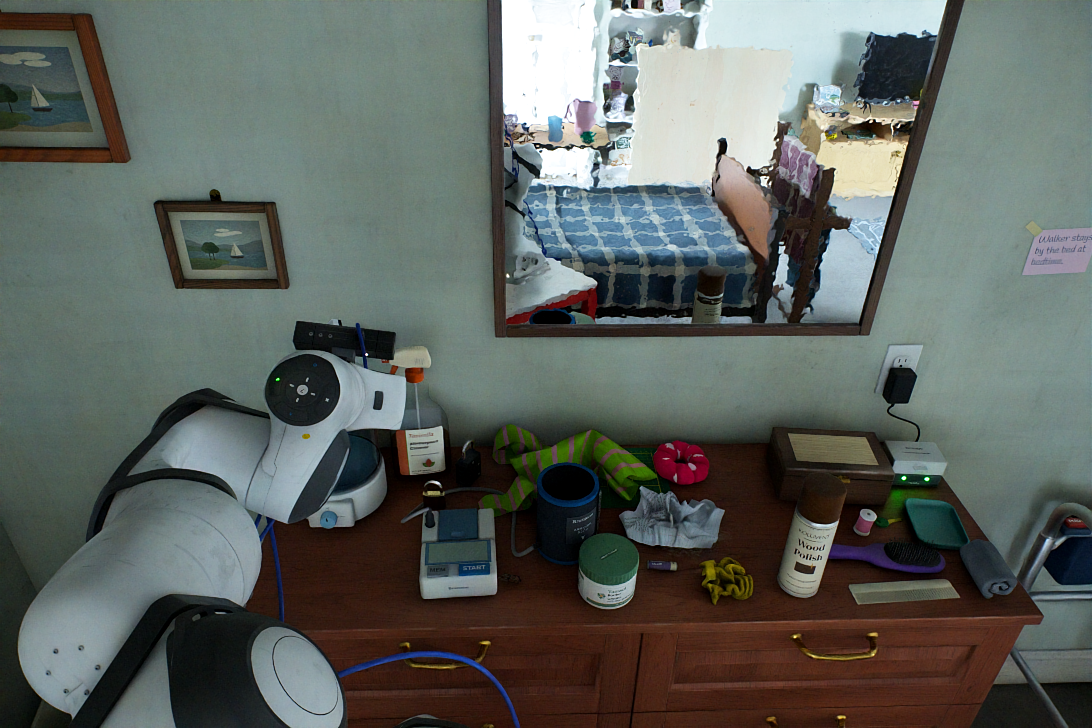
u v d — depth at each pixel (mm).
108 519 569
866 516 1352
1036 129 1281
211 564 502
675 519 1387
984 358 1529
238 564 532
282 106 1216
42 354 1444
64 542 1707
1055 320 1486
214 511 546
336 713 417
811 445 1455
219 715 372
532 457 1440
